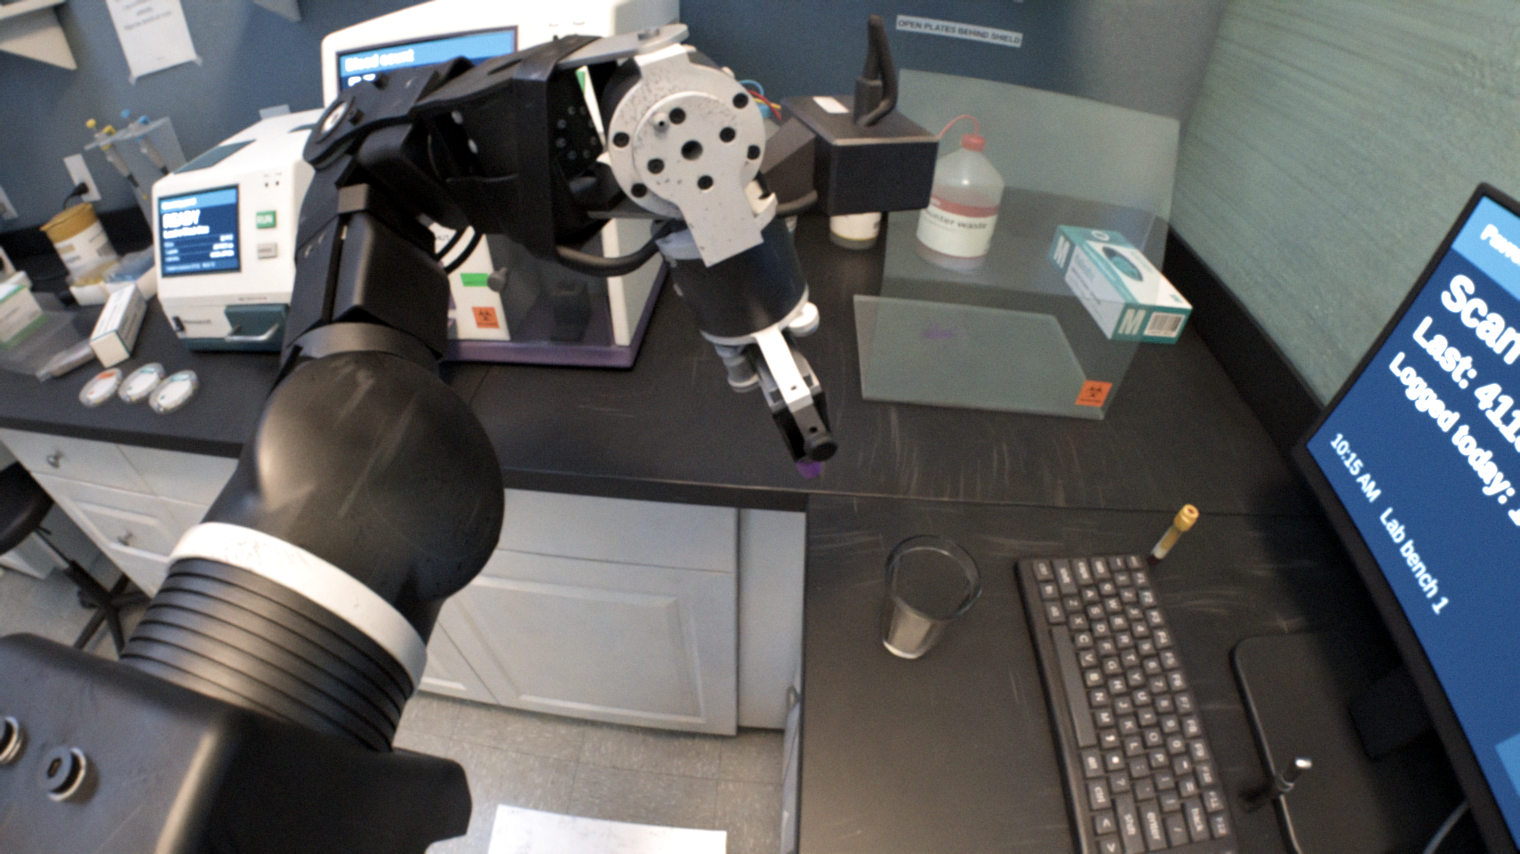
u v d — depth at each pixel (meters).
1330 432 0.434
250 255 0.652
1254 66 0.681
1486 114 0.344
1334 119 0.548
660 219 0.249
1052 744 0.424
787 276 0.265
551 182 0.232
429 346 0.282
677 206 0.222
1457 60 0.362
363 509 0.188
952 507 0.594
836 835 0.380
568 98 0.236
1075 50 0.819
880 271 0.920
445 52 0.498
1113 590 0.498
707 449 0.640
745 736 1.283
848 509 0.589
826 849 0.373
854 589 0.526
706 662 0.940
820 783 0.407
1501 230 0.265
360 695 0.164
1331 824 0.339
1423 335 0.338
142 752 0.091
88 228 0.886
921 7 0.807
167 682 0.110
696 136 0.199
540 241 0.250
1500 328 0.271
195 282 0.664
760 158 0.217
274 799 0.111
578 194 0.268
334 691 0.153
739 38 0.863
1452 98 0.378
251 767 0.105
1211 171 0.821
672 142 0.199
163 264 0.656
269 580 0.153
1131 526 0.580
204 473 0.718
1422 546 0.326
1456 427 0.306
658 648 0.920
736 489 0.608
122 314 0.744
